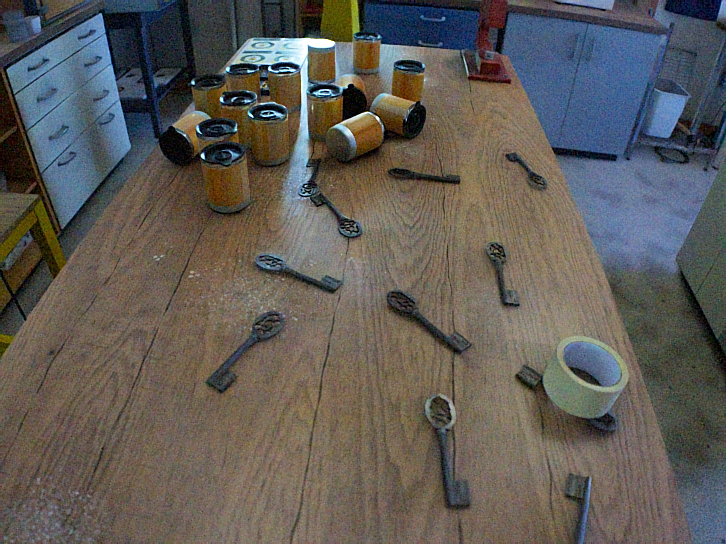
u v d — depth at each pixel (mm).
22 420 576
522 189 1011
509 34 2505
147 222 889
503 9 1349
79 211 2393
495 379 658
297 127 1180
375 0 2474
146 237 857
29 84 1814
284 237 867
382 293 773
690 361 1805
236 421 599
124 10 2354
